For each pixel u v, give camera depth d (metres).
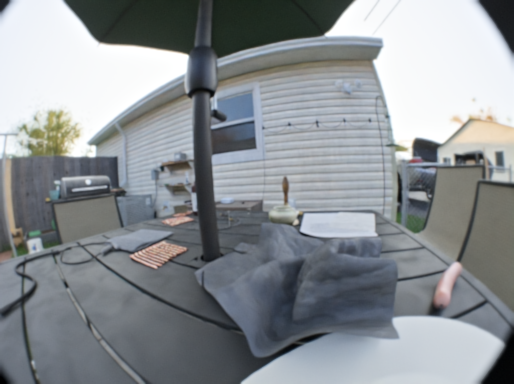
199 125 0.296
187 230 0.544
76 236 0.580
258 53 1.818
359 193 1.902
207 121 0.303
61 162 2.273
